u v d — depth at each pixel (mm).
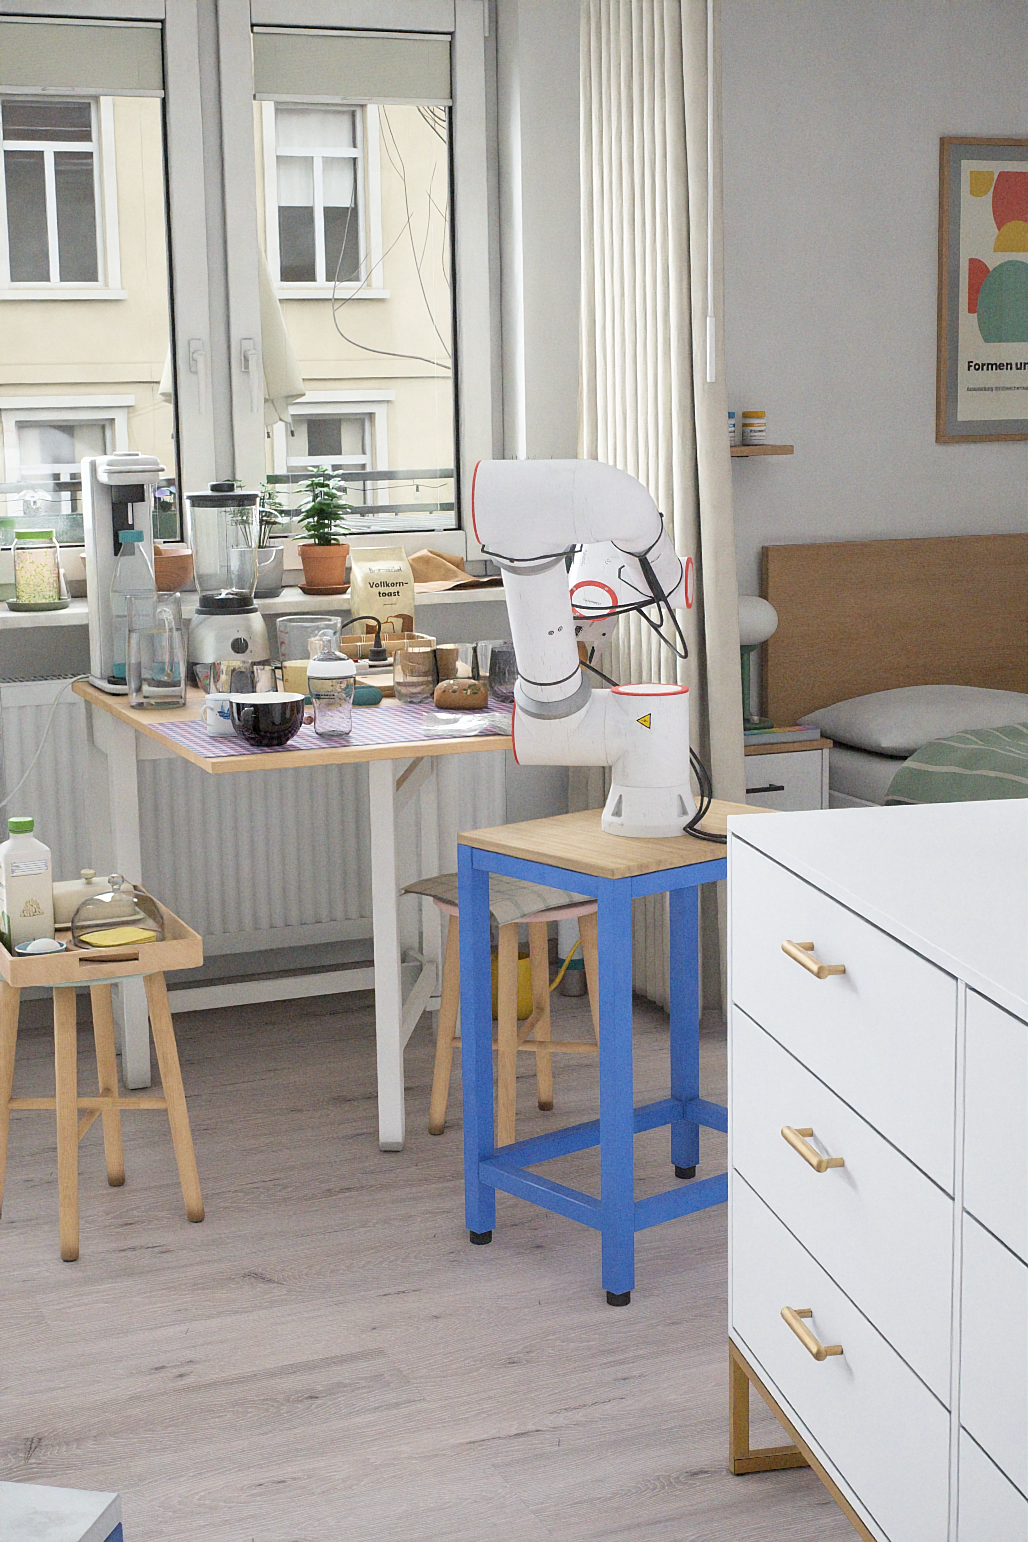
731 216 5090
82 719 4420
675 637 4495
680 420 4376
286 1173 3839
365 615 4532
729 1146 2696
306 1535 2630
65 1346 3161
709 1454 2810
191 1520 2670
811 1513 2660
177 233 4724
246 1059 4492
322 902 4820
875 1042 2183
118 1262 3461
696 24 4229
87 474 4267
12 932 3436
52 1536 1176
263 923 4777
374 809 3830
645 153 4413
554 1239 3522
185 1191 3611
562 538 3106
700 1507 2679
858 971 2220
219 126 4745
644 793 3361
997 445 5444
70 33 4596
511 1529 2635
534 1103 4186
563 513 3076
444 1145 3965
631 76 4453
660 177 4360
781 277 5159
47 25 4576
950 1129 2005
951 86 5254
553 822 3484
